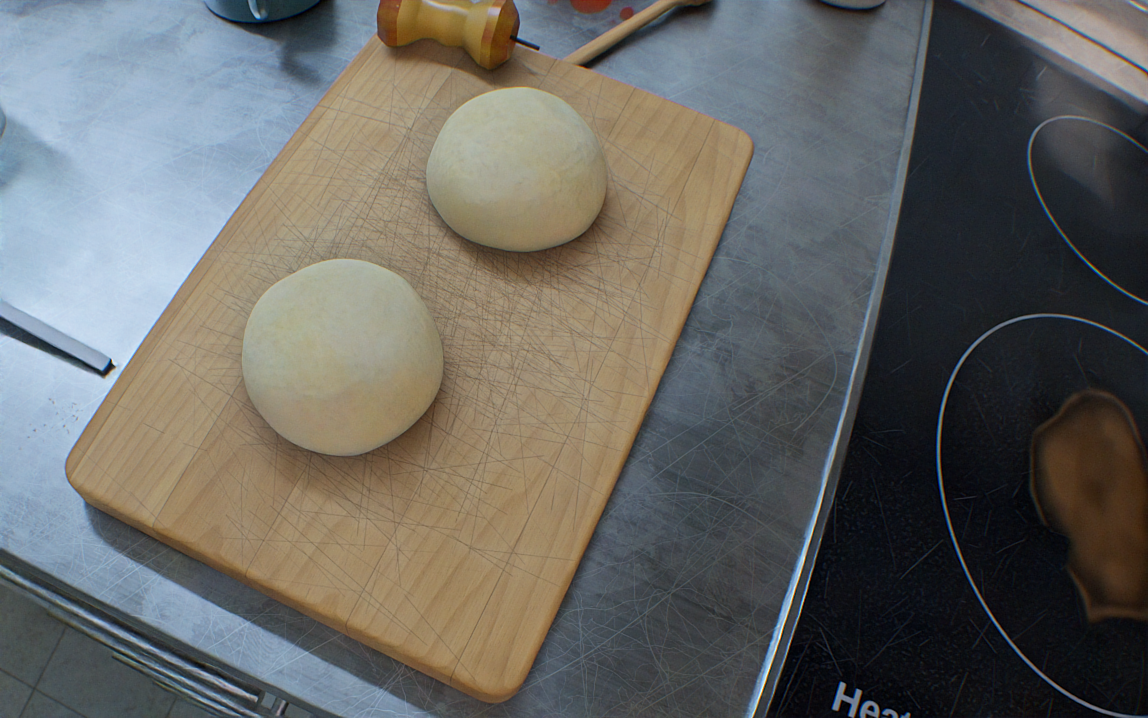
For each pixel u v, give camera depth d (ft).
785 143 1.406
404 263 1.241
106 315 1.309
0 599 4.250
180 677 1.964
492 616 1.083
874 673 1.106
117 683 4.116
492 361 1.190
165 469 1.149
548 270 1.235
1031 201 1.360
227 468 1.148
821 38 1.500
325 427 1.069
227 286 1.235
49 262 1.345
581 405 1.168
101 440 1.164
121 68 1.484
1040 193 1.367
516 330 1.204
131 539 1.197
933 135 1.403
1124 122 1.443
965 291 1.293
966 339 1.264
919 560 1.153
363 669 1.138
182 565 1.184
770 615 1.150
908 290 1.292
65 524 1.205
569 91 1.348
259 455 1.152
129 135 1.427
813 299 1.304
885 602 1.136
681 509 1.198
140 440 1.162
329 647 1.147
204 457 1.153
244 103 1.442
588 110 1.334
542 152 1.123
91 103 1.457
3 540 1.199
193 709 4.076
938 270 1.305
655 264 1.238
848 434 1.217
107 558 1.189
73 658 4.155
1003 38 1.506
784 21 1.513
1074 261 1.319
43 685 4.115
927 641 1.117
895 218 1.342
